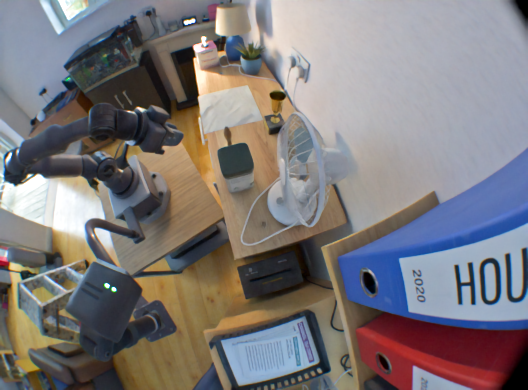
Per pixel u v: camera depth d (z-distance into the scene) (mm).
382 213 412
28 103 1032
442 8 74
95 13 776
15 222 893
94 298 113
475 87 94
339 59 397
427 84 186
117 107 1450
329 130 586
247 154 532
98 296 116
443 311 50
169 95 1922
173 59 1393
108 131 239
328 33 383
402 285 95
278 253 1296
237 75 894
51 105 1159
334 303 523
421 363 52
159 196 736
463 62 96
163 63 1402
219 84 871
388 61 250
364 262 149
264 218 599
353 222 570
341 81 431
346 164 365
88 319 95
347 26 305
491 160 99
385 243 150
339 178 369
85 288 118
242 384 414
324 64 472
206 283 1236
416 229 131
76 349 733
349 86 407
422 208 222
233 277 1247
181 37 1232
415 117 242
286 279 899
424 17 117
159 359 975
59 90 1197
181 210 755
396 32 193
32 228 1125
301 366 429
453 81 131
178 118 1858
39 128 1080
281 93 600
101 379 632
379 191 411
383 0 170
